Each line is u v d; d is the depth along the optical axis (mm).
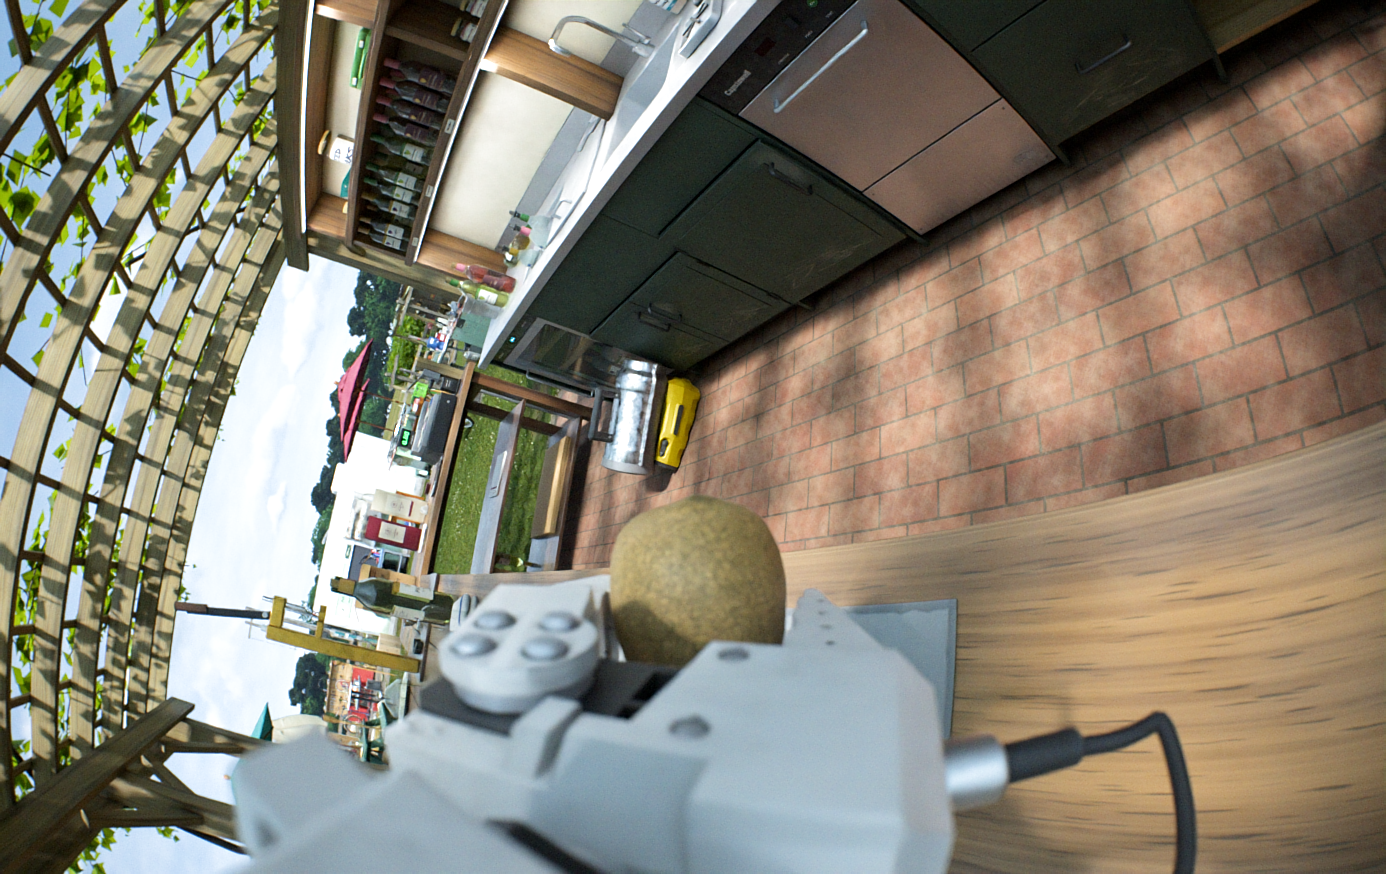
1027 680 194
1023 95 1031
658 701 63
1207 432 798
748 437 2204
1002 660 207
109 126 1041
